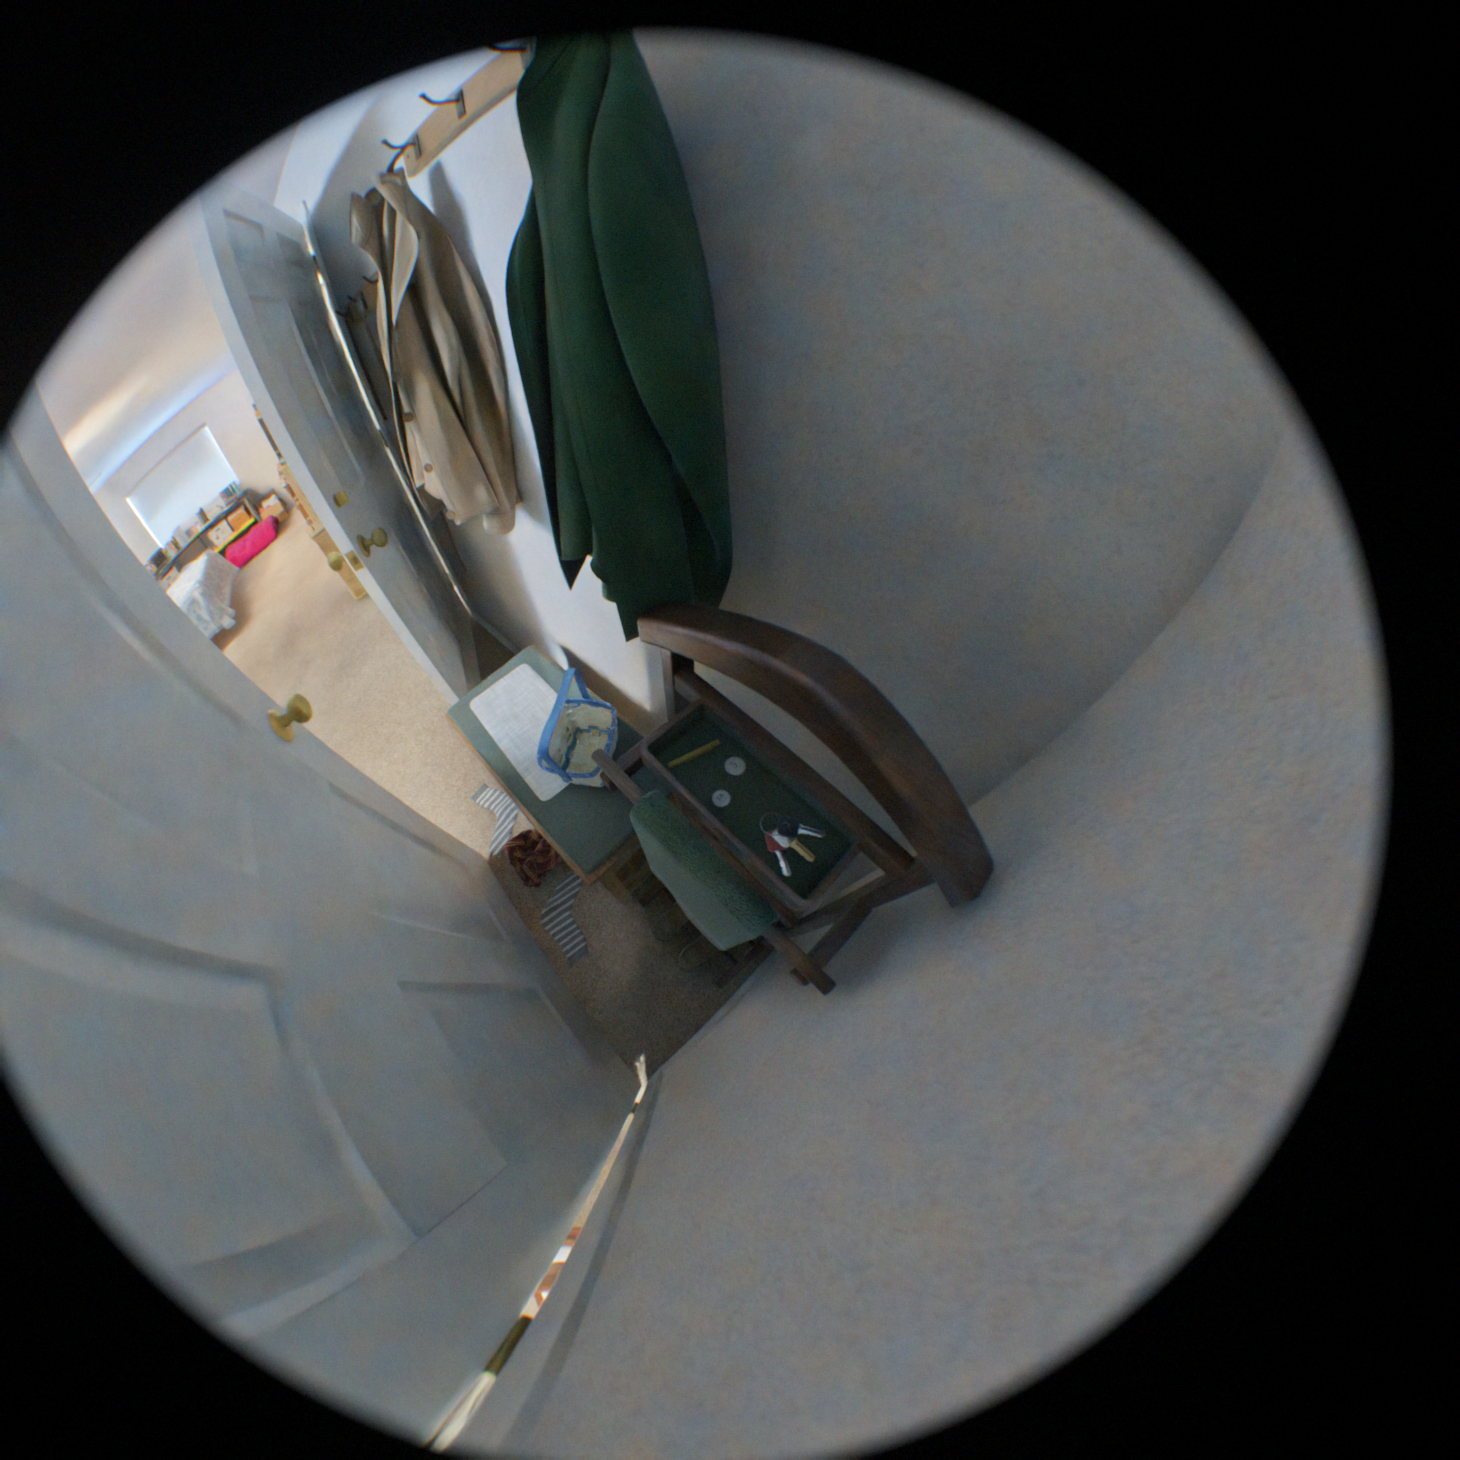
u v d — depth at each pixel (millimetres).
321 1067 227
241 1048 165
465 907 874
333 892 436
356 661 1927
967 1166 89
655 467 328
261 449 3049
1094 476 148
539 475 670
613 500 334
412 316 341
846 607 433
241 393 2251
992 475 215
